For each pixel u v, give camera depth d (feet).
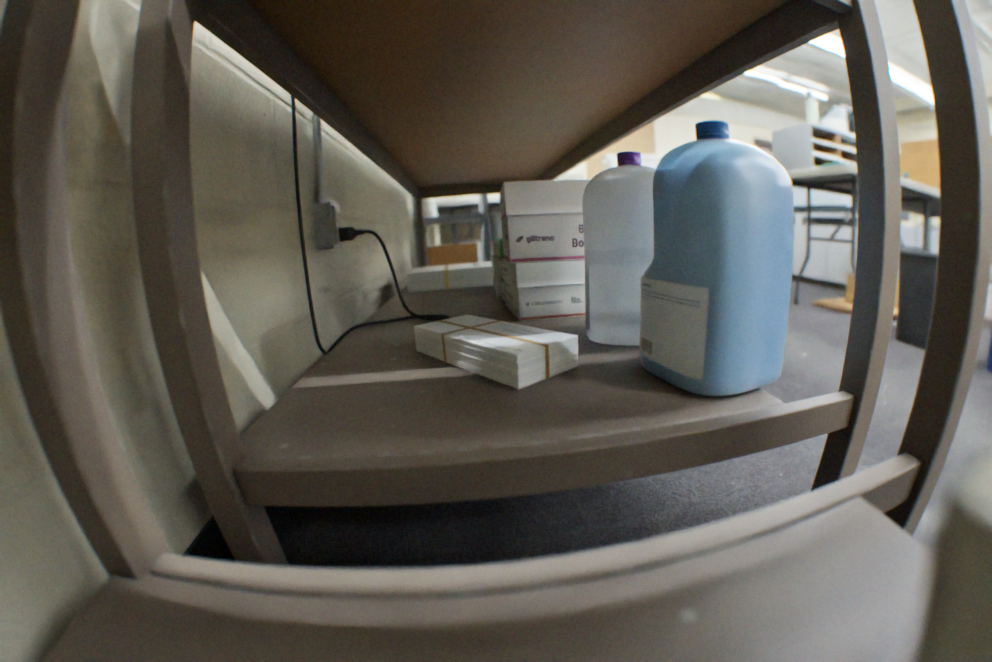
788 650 0.368
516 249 2.518
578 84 2.273
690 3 1.174
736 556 0.574
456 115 2.872
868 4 0.654
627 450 1.025
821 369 3.098
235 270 1.499
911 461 0.666
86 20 0.491
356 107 2.396
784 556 0.541
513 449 1.041
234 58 1.303
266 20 1.121
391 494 1.008
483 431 1.152
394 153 3.972
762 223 1.047
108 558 0.504
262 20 1.094
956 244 0.528
